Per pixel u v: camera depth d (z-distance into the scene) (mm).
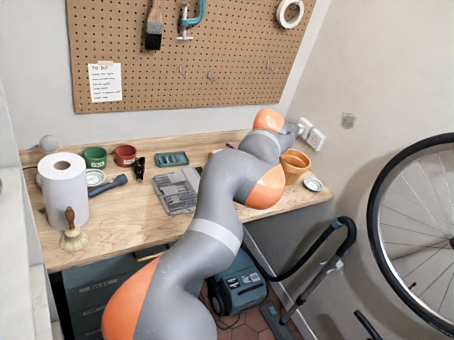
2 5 869
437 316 1083
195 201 1233
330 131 1481
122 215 1130
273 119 1154
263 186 820
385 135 1245
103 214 1113
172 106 1328
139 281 654
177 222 1164
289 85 1597
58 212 971
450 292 1115
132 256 1133
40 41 970
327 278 1642
